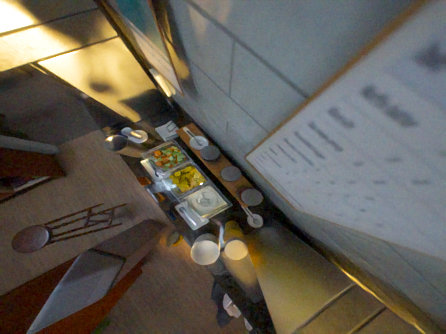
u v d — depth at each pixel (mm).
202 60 170
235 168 355
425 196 63
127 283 1045
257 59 105
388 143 60
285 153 130
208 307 1238
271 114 139
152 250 1342
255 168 239
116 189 1480
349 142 73
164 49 182
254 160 212
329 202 129
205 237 506
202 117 420
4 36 280
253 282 527
